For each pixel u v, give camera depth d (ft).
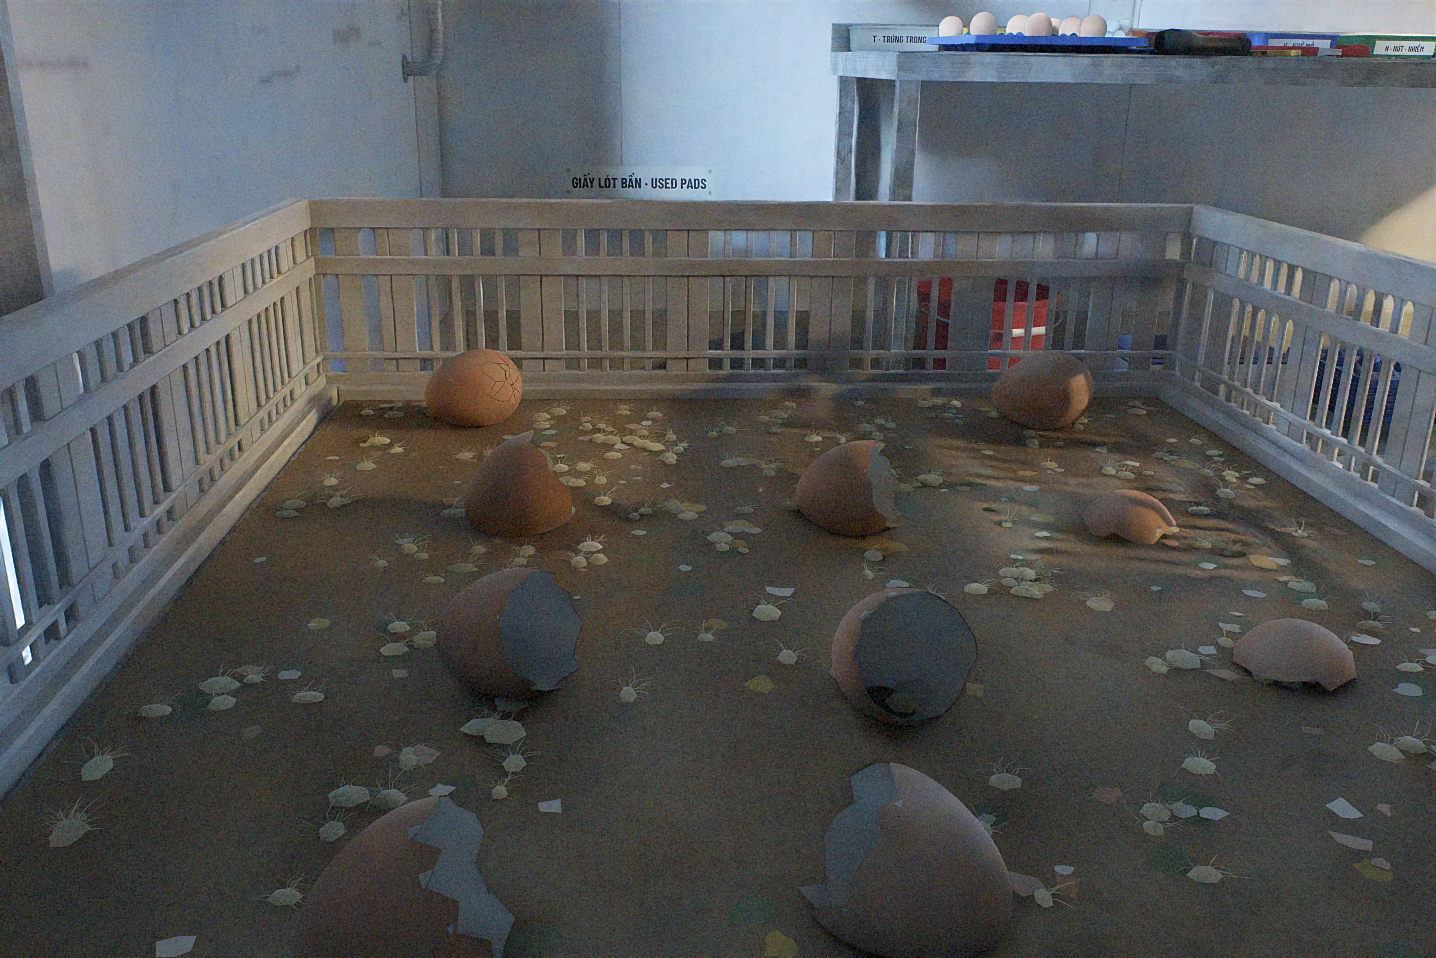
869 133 8.984
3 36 2.274
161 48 3.053
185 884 1.020
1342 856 1.081
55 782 1.159
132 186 2.867
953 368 2.576
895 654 1.377
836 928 0.917
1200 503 1.952
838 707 1.316
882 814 0.901
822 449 2.188
